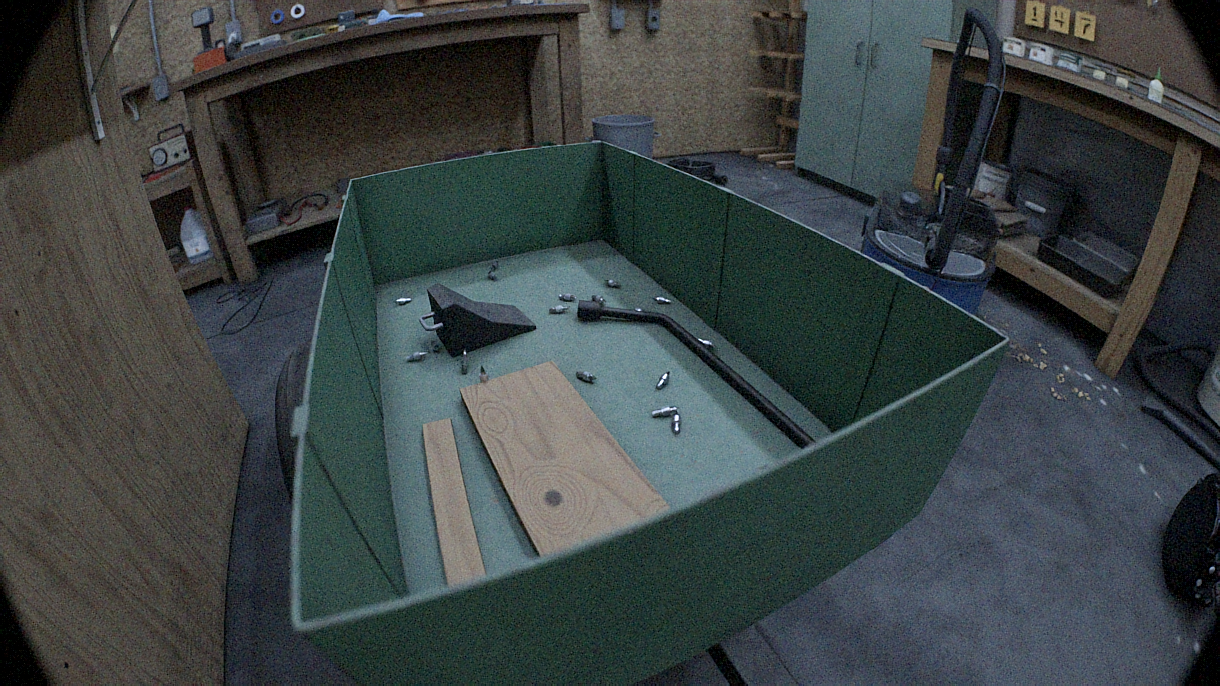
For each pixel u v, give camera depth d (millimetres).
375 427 539
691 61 2614
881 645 602
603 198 1085
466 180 937
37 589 225
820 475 274
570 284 948
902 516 438
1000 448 902
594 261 1040
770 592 357
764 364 701
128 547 426
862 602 668
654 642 307
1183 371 1057
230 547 734
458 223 977
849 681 564
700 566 266
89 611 298
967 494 815
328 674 570
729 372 681
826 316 561
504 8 1566
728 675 374
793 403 646
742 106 2926
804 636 634
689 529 235
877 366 503
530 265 1027
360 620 169
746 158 2937
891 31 1695
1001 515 760
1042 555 667
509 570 193
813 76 2219
